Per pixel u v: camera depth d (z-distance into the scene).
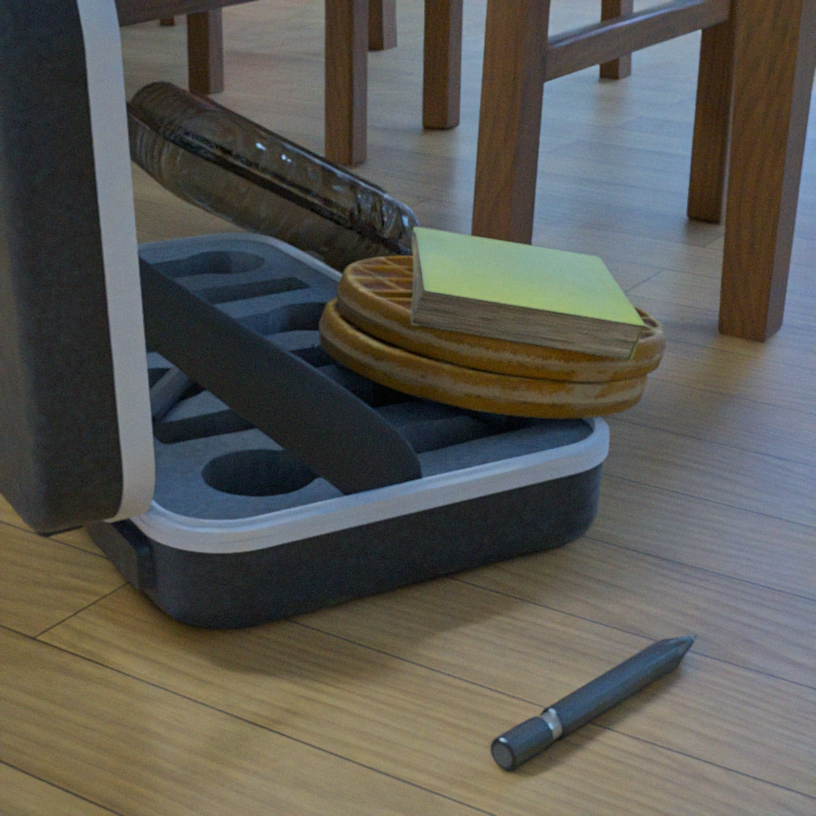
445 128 1.699
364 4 1.501
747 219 1.062
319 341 0.915
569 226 1.354
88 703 0.657
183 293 0.640
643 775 0.617
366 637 0.711
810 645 0.711
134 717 0.648
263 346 0.668
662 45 2.258
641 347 0.808
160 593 0.710
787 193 1.054
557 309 0.773
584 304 0.794
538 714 0.656
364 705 0.660
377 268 0.878
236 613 0.702
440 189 1.464
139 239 1.295
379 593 0.749
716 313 1.144
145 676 0.677
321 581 0.717
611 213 1.396
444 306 0.767
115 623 0.719
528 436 0.791
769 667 0.693
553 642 0.710
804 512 0.839
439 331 0.780
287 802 0.597
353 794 0.602
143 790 0.602
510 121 1.009
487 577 0.766
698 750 0.633
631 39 1.138
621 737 0.641
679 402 0.982
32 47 0.570
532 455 0.759
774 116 1.030
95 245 0.607
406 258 0.913
